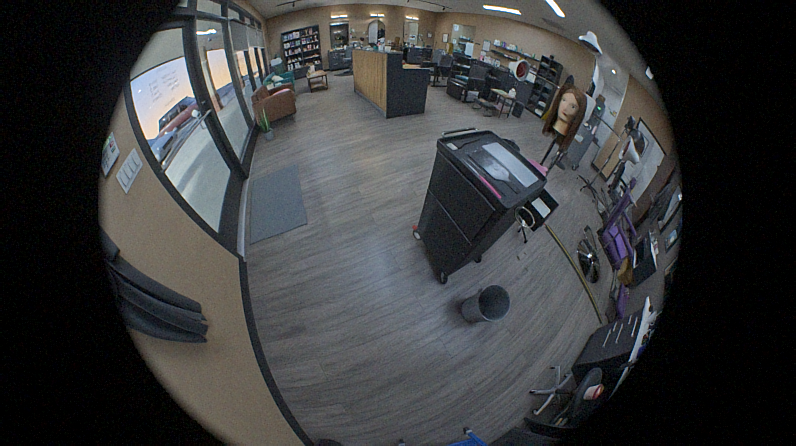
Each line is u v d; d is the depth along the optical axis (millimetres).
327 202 1584
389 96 2333
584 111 458
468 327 960
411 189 1703
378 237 1387
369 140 2212
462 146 731
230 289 812
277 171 1841
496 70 2968
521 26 2537
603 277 968
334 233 1394
